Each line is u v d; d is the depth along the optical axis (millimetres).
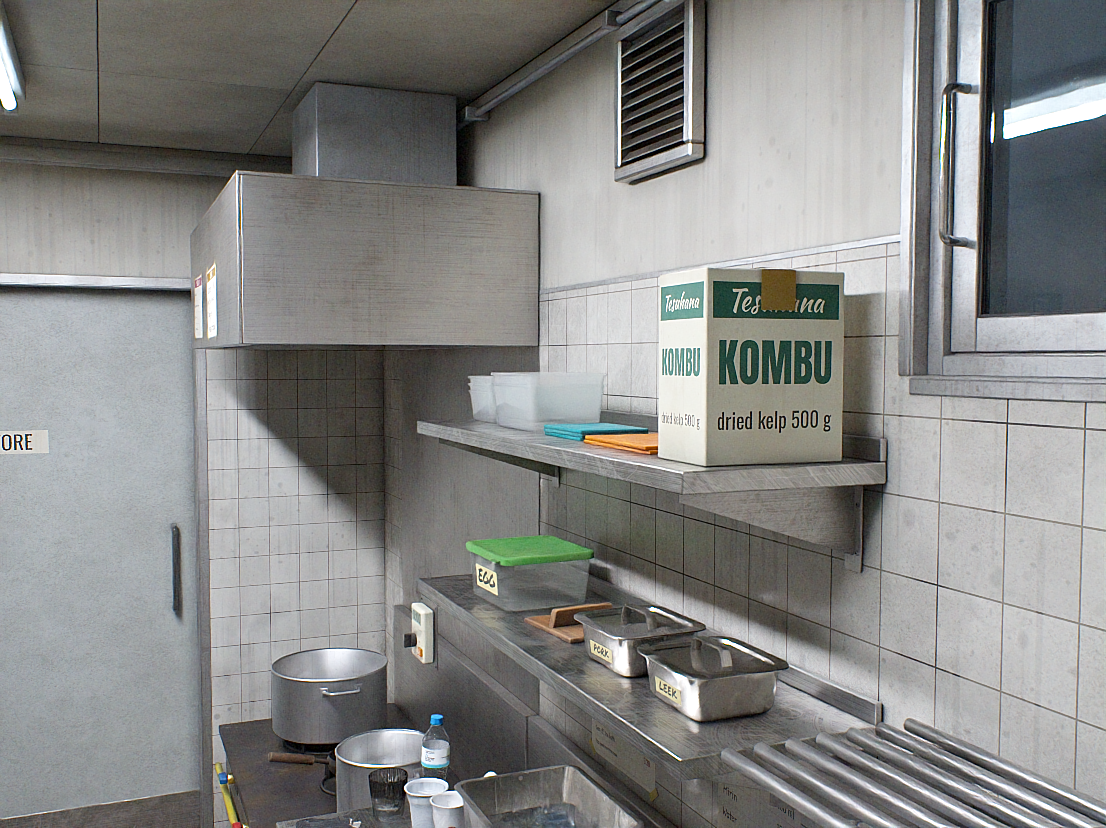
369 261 2239
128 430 3543
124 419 3536
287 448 3621
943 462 1255
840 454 1338
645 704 1442
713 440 1276
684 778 1248
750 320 1284
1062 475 1099
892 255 1328
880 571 1360
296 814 2674
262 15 2099
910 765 1139
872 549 1374
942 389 1248
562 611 1824
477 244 2330
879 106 1349
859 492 1387
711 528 1737
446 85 2633
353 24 2154
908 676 1317
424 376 3253
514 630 1835
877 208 1356
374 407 3732
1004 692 1176
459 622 2979
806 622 1506
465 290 2325
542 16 2102
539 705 2446
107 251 3372
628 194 1992
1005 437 1168
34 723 3476
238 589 3581
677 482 1236
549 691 2389
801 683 1500
